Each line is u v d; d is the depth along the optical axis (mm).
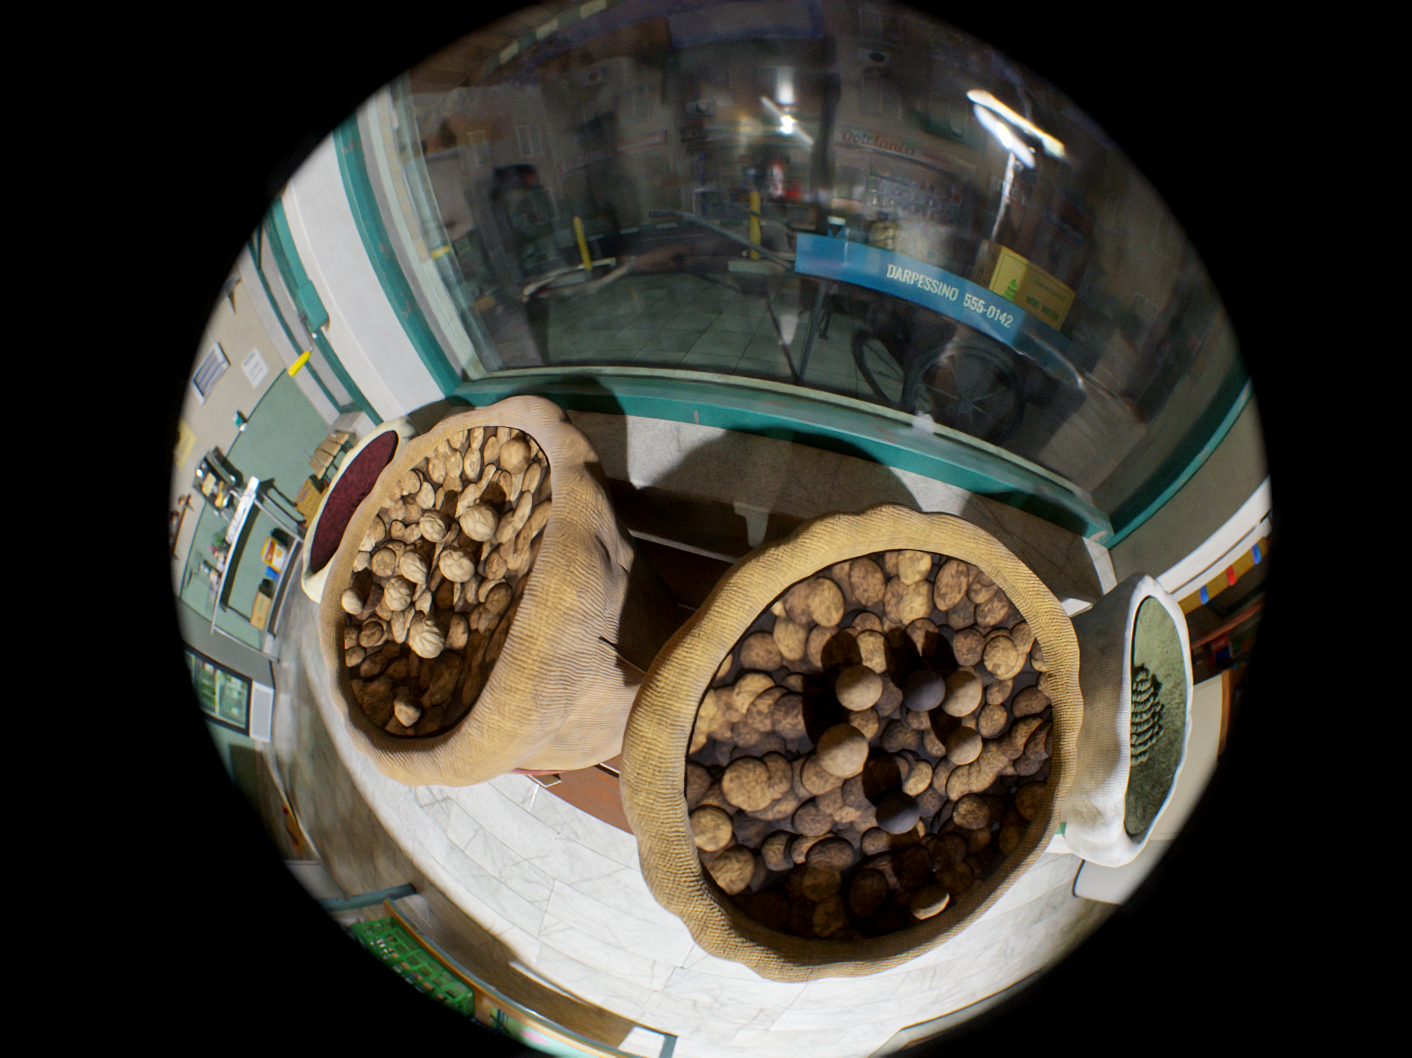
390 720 116
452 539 243
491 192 3920
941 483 437
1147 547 210
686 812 143
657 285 2306
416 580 204
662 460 480
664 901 89
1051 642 153
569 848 460
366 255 193
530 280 3309
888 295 799
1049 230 2590
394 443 331
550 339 1847
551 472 216
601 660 221
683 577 581
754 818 151
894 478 445
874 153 3610
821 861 131
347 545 185
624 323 1828
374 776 412
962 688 165
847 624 223
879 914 81
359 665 140
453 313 544
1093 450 1144
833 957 53
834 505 423
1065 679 132
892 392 1296
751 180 6252
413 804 413
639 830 118
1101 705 105
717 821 141
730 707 182
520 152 3556
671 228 5519
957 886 75
